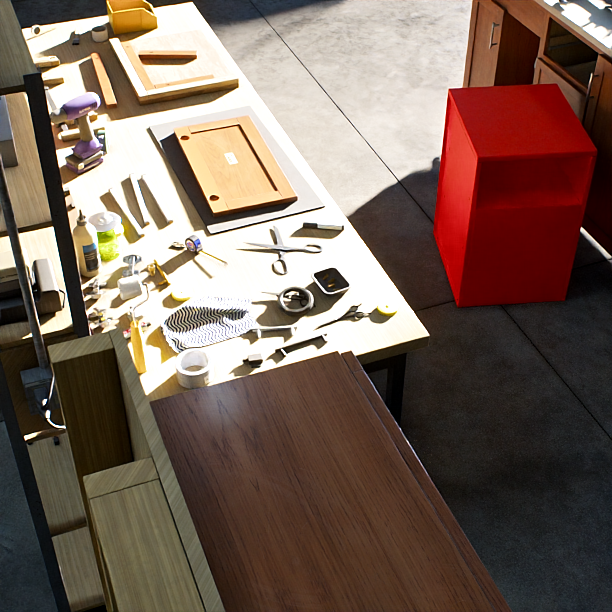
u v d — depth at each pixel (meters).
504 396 3.809
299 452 1.316
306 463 1.302
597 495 3.444
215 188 3.288
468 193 3.967
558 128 3.883
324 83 5.730
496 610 1.139
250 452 1.316
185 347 2.717
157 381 2.631
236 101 3.784
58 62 3.998
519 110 3.991
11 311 2.273
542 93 4.098
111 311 2.848
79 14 6.448
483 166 4.124
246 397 1.394
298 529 1.221
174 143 3.541
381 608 1.137
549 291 4.194
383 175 4.990
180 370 2.588
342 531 1.219
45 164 2.005
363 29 6.276
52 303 2.300
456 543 1.209
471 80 5.007
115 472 1.213
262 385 1.412
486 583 1.166
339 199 4.828
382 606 1.139
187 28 4.273
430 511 1.242
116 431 1.487
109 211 3.228
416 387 3.846
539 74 4.402
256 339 2.757
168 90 3.768
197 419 1.362
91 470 1.519
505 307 4.211
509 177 4.061
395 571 1.175
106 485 1.198
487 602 1.143
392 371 2.895
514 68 5.165
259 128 3.621
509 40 5.043
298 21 6.366
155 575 1.101
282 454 1.314
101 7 6.530
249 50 6.052
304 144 5.218
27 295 2.140
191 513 1.240
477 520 3.363
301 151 5.165
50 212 2.077
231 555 1.192
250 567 1.179
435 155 5.134
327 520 1.232
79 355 1.373
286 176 3.377
